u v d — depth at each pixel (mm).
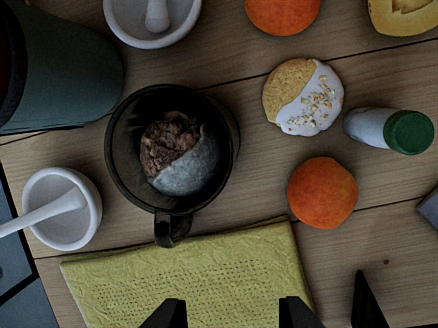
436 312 344
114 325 402
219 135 284
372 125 244
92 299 399
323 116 315
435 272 337
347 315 362
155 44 294
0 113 196
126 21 314
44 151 384
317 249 353
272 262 351
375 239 341
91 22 346
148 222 378
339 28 309
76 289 400
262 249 350
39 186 358
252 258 355
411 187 325
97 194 349
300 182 310
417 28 265
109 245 392
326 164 303
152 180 273
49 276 417
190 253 364
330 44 313
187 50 336
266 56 325
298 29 297
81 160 378
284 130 326
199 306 378
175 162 256
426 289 342
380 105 316
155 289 383
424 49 299
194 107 336
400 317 352
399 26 267
